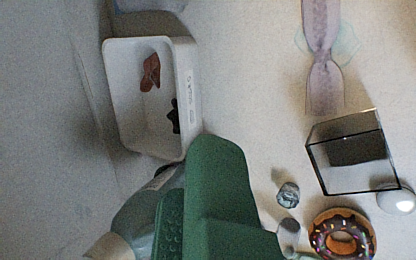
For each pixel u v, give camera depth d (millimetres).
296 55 335
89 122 481
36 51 389
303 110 359
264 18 337
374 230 360
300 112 362
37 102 397
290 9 318
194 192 78
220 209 74
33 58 387
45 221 424
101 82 474
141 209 353
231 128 434
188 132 418
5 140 364
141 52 467
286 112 373
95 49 457
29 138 391
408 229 350
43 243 424
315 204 409
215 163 89
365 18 283
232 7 353
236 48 374
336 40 305
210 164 88
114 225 355
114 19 472
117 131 518
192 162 89
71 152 454
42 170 413
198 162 87
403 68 284
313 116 355
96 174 505
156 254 99
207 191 78
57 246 446
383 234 371
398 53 281
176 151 454
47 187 422
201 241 60
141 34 453
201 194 76
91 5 442
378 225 369
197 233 64
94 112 473
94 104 466
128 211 357
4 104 359
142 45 459
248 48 364
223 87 411
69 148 450
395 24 272
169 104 482
